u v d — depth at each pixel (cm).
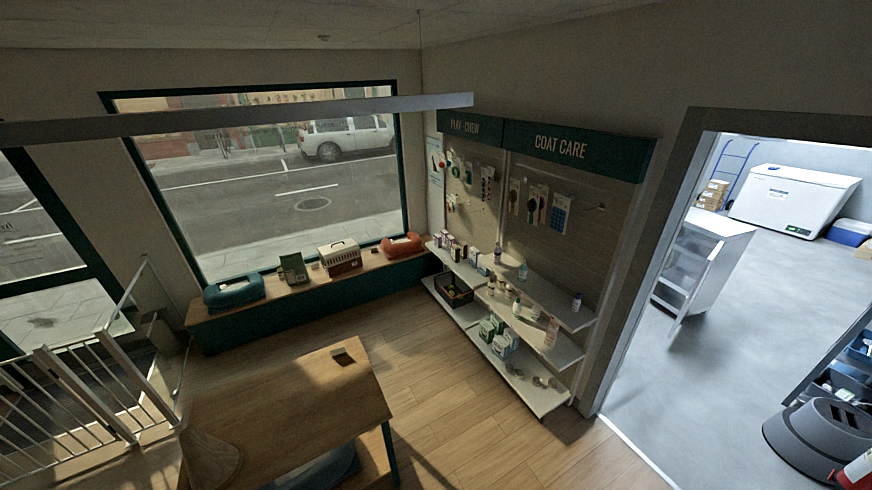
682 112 124.7
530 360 253.9
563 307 193.3
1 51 182.3
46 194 220.2
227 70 234.6
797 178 424.1
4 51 182.8
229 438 142.4
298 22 135.2
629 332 184.1
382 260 342.6
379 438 195.2
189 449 115.3
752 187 467.4
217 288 284.4
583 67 156.3
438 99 134.0
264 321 297.2
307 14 119.3
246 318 287.0
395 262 339.8
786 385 241.7
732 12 104.9
